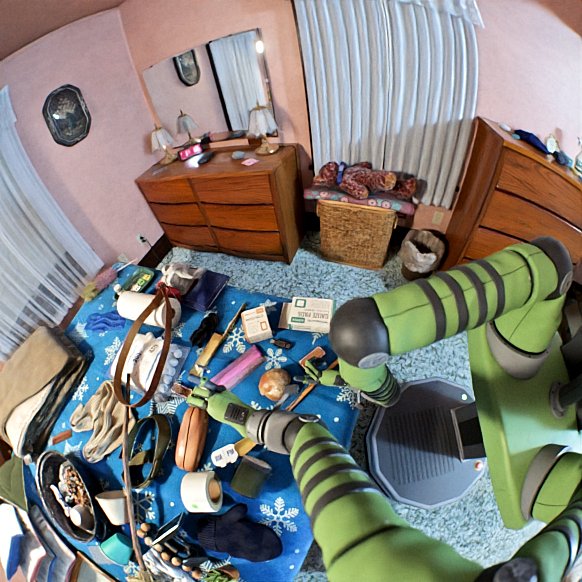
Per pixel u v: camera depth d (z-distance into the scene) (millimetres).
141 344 821
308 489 210
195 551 443
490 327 402
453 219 1389
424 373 1272
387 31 671
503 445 291
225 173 1323
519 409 313
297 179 1626
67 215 1233
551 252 245
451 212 1441
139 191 1761
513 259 260
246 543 439
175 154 1713
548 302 273
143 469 619
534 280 246
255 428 376
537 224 788
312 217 1992
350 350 306
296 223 1821
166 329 759
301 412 682
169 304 828
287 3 651
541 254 243
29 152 772
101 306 1080
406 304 293
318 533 155
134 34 837
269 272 1906
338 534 136
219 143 1676
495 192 821
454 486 714
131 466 626
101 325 996
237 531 466
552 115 441
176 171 1521
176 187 1557
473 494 809
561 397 264
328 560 122
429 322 281
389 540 109
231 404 416
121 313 920
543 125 567
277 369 727
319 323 798
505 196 804
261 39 913
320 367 755
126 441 612
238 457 627
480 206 944
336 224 1550
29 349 780
